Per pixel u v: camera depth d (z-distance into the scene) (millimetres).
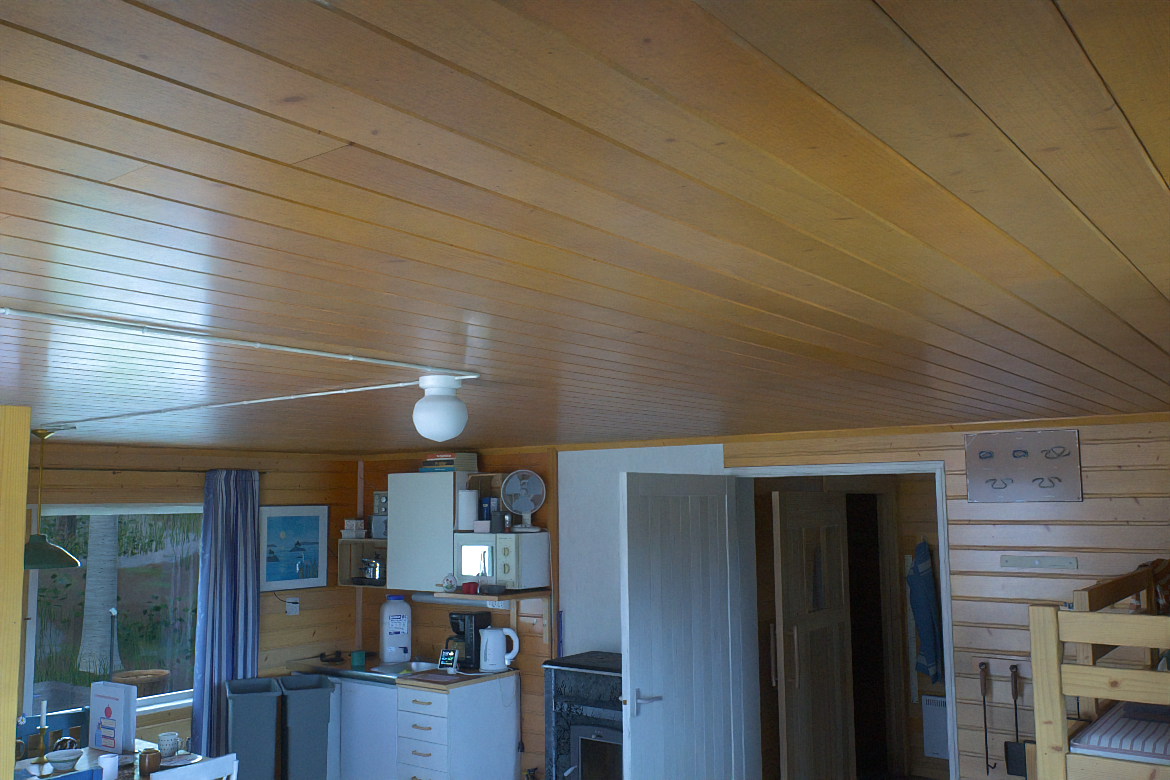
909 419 4237
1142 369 2653
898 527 7015
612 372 2587
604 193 1084
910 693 6924
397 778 5606
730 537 5022
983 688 4266
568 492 5788
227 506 5961
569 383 2818
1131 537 4028
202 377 2603
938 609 6853
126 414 3614
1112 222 1220
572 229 1225
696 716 4634
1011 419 4280
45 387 2786
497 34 713
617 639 5503
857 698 7148
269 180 1029
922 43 735
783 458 4980
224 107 839
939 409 3765
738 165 997
